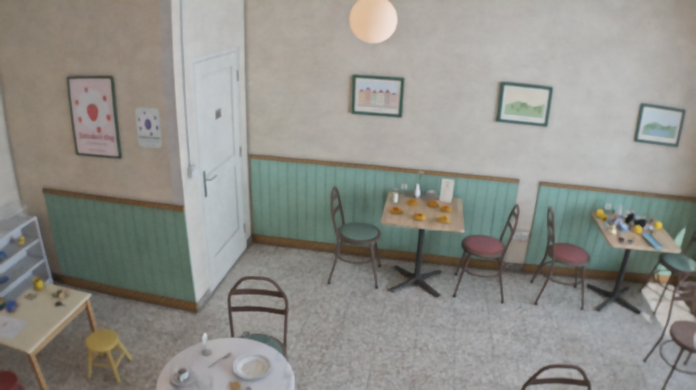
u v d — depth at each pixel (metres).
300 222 4.923
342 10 4.104
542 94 4.057
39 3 3.167
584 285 4.474
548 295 4.319
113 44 3.193
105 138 3.473
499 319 3.982
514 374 3.352
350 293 4.303
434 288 4.416
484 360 3.502
